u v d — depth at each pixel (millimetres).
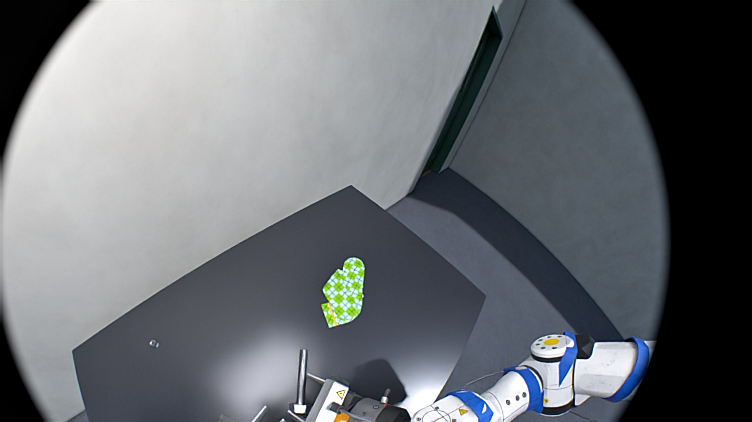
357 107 813
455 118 2239
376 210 883
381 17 509
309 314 563
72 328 382
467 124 2365
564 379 164
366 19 489
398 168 1615
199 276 570
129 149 334
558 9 742
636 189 960
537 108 1651
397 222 857
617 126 920
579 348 164
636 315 1161
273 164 730
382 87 815
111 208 371
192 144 460
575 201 1738
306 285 618
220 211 690
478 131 2465
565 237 2021
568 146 1549
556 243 2170
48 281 272
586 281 1871
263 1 296
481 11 753
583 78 999
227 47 340
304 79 555
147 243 522
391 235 804
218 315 511
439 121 1569
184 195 539
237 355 457
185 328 465
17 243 173
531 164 2076
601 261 1605
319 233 753
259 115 549
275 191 835
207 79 368
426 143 1696
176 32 240
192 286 545
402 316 597
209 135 480
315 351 501
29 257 209
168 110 352
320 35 460
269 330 515
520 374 211
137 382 335
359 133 956
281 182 825
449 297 662
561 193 1874
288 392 423
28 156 143
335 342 524
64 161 217
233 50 355
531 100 1658
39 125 139
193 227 639
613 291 1491
